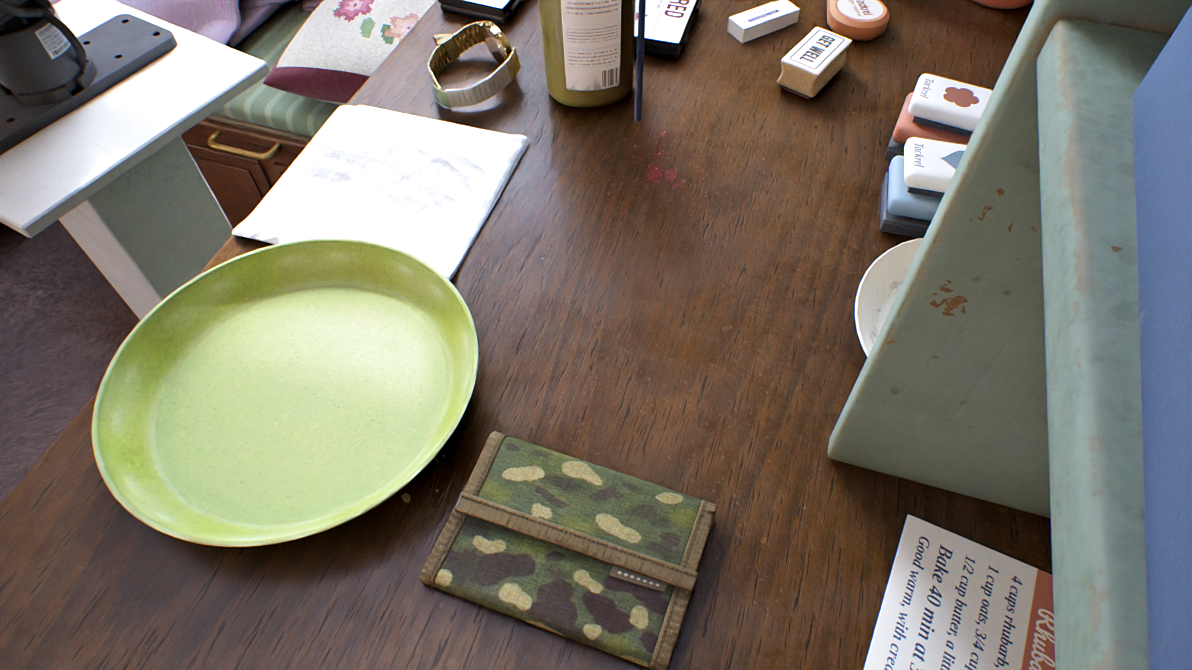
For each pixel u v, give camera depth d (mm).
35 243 1543
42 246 1538
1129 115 187
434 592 386
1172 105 163
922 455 404
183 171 718
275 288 492
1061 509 134
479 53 669
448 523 397
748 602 386
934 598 388
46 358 1376
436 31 688
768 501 420
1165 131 162
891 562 400
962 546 405
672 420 449
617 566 384
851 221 552
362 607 381
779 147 601
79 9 712
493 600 374
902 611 384
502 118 615
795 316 498
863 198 567
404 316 484
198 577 388
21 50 579
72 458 427
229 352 465
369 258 494
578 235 538
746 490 423
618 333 487
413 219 538
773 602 387
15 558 392
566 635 368
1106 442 132
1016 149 252
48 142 599
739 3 727
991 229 279
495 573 381
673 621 369
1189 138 150
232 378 454
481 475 409
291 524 398
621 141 601
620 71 601
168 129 613
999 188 265
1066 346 150
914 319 327
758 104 633
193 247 763
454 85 640
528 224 544
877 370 361
